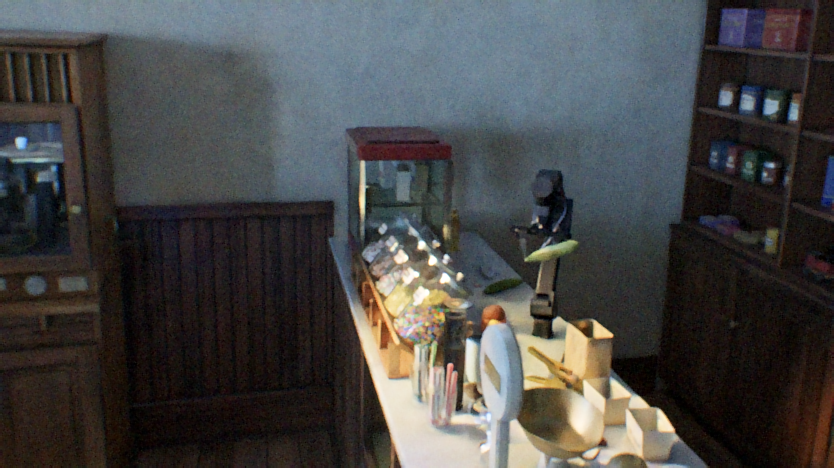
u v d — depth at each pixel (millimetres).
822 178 3078
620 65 3562
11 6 2867
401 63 3290
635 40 3552
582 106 3561
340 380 3200
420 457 1746
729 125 3747
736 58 3668
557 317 2575
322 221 3360
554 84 3498
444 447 1788
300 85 3201
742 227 3715
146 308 3253
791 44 3104
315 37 3172
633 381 3988
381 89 3294
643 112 3652
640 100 3632
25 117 2506
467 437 1833
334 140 3293
